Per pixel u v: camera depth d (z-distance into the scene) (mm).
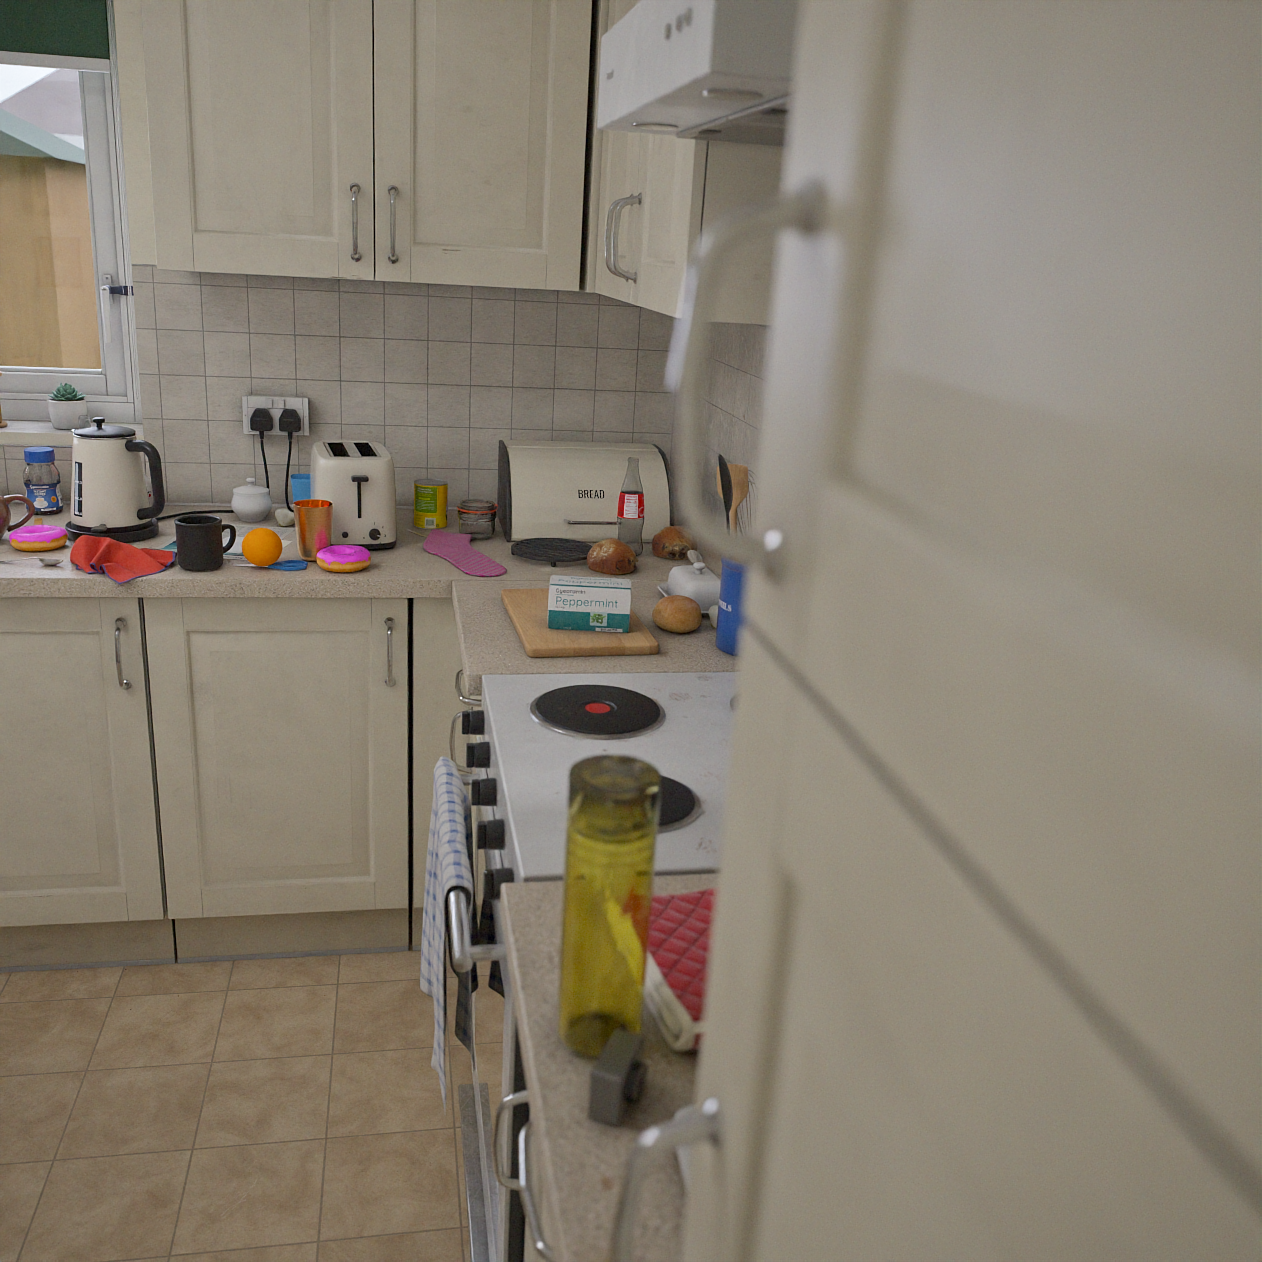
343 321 2634
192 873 2390
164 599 2198
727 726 1629
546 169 2322
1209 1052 209
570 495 2568
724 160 1601
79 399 2666
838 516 386
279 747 2337
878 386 363
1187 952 215
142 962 2504
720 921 528
